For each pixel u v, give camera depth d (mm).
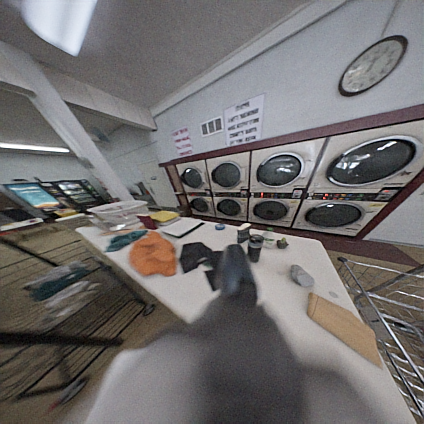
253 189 1864
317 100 1043
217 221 2641
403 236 1414
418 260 1193
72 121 1185
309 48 907
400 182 1105
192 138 1827
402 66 791
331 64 906
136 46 961
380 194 1218
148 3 734
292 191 1614
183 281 495
